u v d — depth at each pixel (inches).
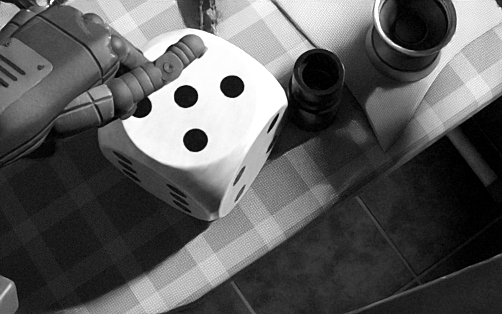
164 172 20.02
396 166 24.17
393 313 5.08
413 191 59.31
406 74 23.91
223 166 20.05
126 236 23.06
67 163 23.62
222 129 20.15
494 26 24.82
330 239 58.33
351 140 23.86
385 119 23.97
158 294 22.63
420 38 23.34
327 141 23.85
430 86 24.33
